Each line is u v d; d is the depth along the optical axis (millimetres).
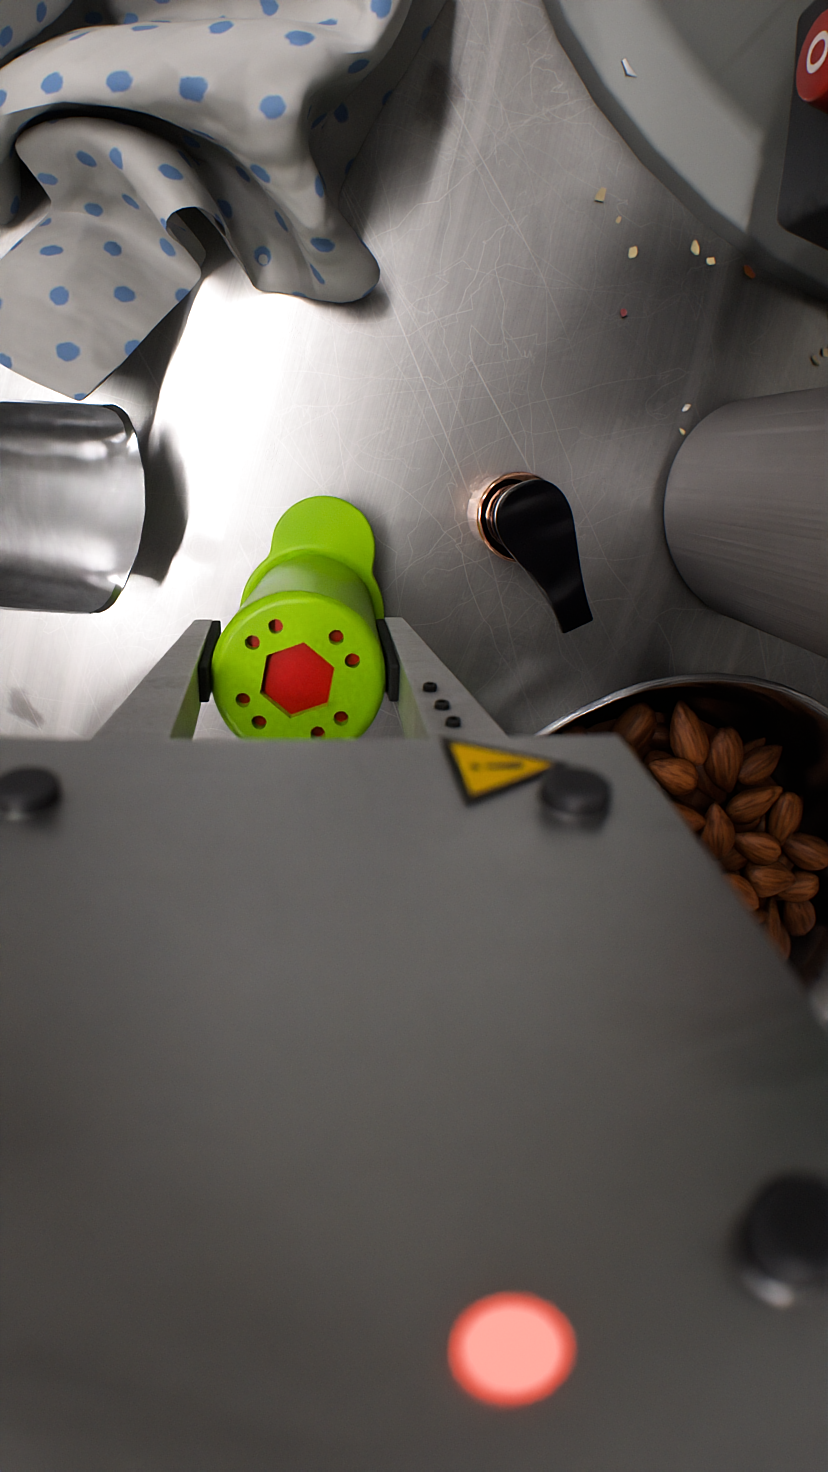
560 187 230
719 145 197
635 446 242
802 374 225
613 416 242
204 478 270
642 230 227
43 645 291
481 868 55
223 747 75
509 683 265
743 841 216
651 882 51
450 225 239
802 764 229
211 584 276
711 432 216
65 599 250
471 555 259
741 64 168
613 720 241
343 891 54
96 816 65
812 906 227
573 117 224
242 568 273
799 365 225
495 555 258
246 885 55
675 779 218
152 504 274
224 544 273
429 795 65
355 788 67
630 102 206
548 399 245
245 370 260
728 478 193
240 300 256
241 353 259
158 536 276
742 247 218
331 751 73
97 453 248
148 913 52
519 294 240
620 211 227
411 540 262
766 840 212
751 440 186
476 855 56
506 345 244
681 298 229
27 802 64
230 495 269
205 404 265
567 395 243
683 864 52
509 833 58
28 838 62
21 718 298
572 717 211
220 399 264
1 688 298
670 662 253
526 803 62
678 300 230
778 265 212
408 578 264
